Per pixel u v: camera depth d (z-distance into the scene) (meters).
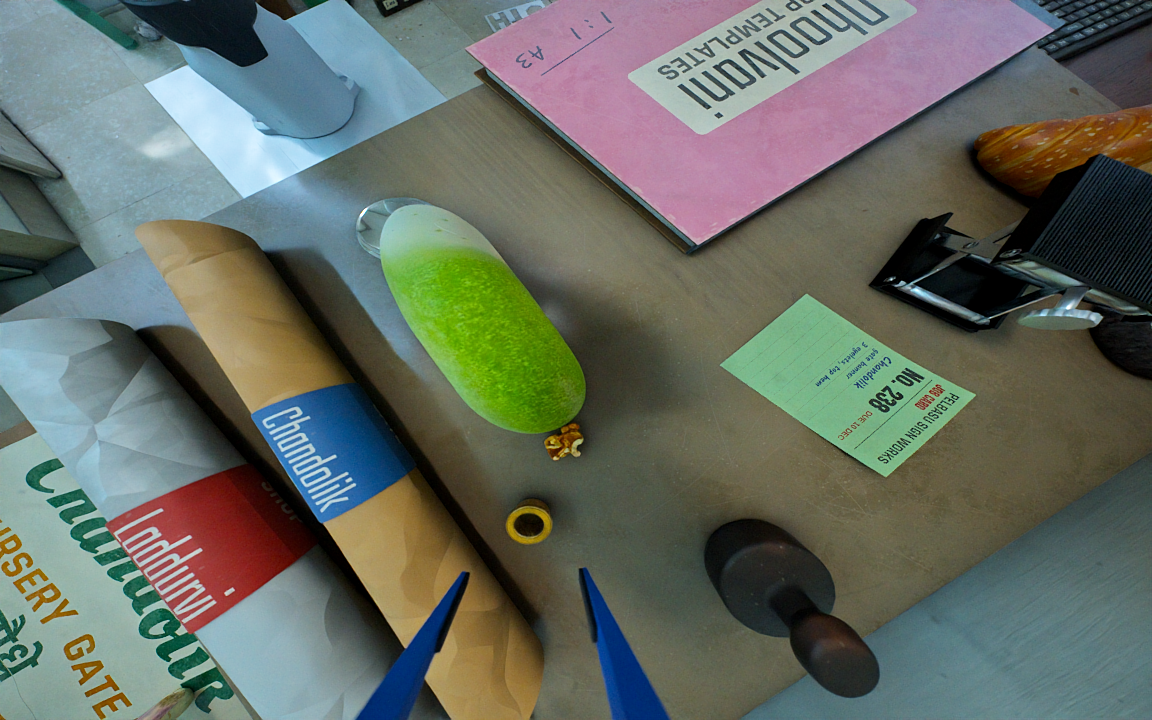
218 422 0.175
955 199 0.190
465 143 0.198
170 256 0.140
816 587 0.138
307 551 0.150
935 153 0.194
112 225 1.113
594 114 0.180
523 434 0.173
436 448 0.172
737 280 0.184
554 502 0.168
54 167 1.135
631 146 0.177
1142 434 0.170
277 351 0.141
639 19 0.189
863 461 0.164
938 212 0.189
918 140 0.195
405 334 0.181
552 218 0.190
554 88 0.183
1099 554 0.153
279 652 0.122
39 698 0.226
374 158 0.197
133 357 0.161
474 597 0.133
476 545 0.165
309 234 0.190
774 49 0.185
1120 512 0.163
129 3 0.231
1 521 0.244
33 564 0.237
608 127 0.179
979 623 0.152
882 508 0.166
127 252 1.095
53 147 1.158
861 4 0.189
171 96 0.377
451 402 0.176
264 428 0.129
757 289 0.183
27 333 0.141
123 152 1.152
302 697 0.118
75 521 0.242
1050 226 0.120
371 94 0.375
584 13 0.190
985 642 0.145
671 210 0.171
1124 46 0.328
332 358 0.162
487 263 0.119
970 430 0.171
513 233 0.189
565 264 0.186
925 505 0.166
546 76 0.184
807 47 0.185
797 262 0.185
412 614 0.119
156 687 0.226
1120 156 0.153
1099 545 0.156
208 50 0.267
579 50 0.186
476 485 0.169
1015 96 0.199
